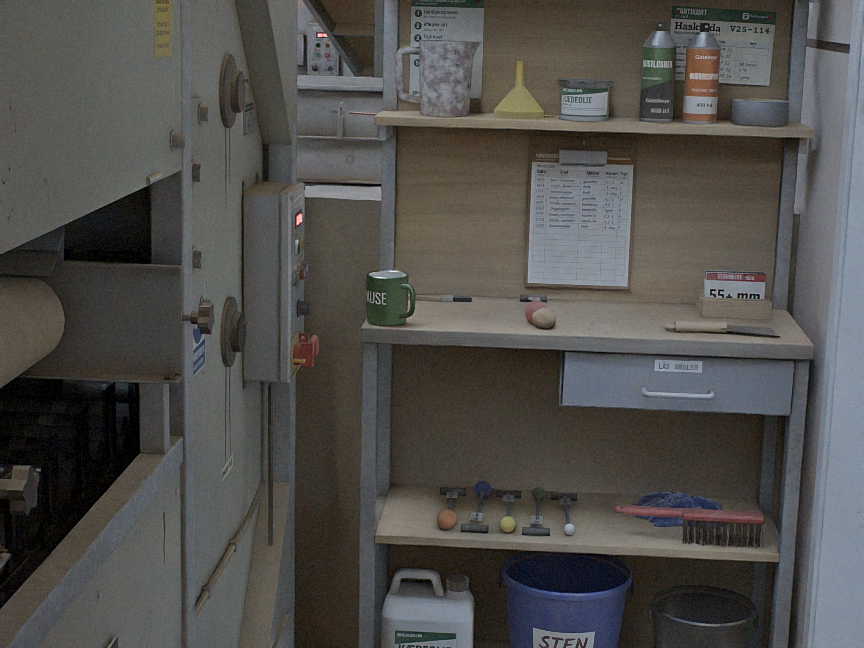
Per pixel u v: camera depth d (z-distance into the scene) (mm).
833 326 2747
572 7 3121
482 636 3451
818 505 2819
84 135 1583
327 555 3437
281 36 2751
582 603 3081
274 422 3038
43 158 1455
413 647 3134
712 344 2887
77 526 1742
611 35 3127
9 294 1877
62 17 1495
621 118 3119
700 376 2919
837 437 2784
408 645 3134
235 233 2695
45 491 2112
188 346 2101
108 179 1678
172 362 2021
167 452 2030
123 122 1729
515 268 3240
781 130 2971
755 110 2993
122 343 2020
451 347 3318
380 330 2927
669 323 2966
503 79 3160
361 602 3082
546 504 3260
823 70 3002
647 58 3026
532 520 3112
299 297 2865
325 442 3383
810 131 2967
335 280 3303
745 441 3314
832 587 2843
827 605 2851
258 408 2991
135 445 2563
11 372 1812
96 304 2012
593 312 3125
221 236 2576
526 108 3040
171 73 1944
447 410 3345
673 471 3338
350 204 3267
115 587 1805
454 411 3345
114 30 1678
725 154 3160
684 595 3266
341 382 3351
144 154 1827
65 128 1519
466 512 3197
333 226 3279
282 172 2933
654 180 3181
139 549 1911
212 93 2462
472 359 3319
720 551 3007
